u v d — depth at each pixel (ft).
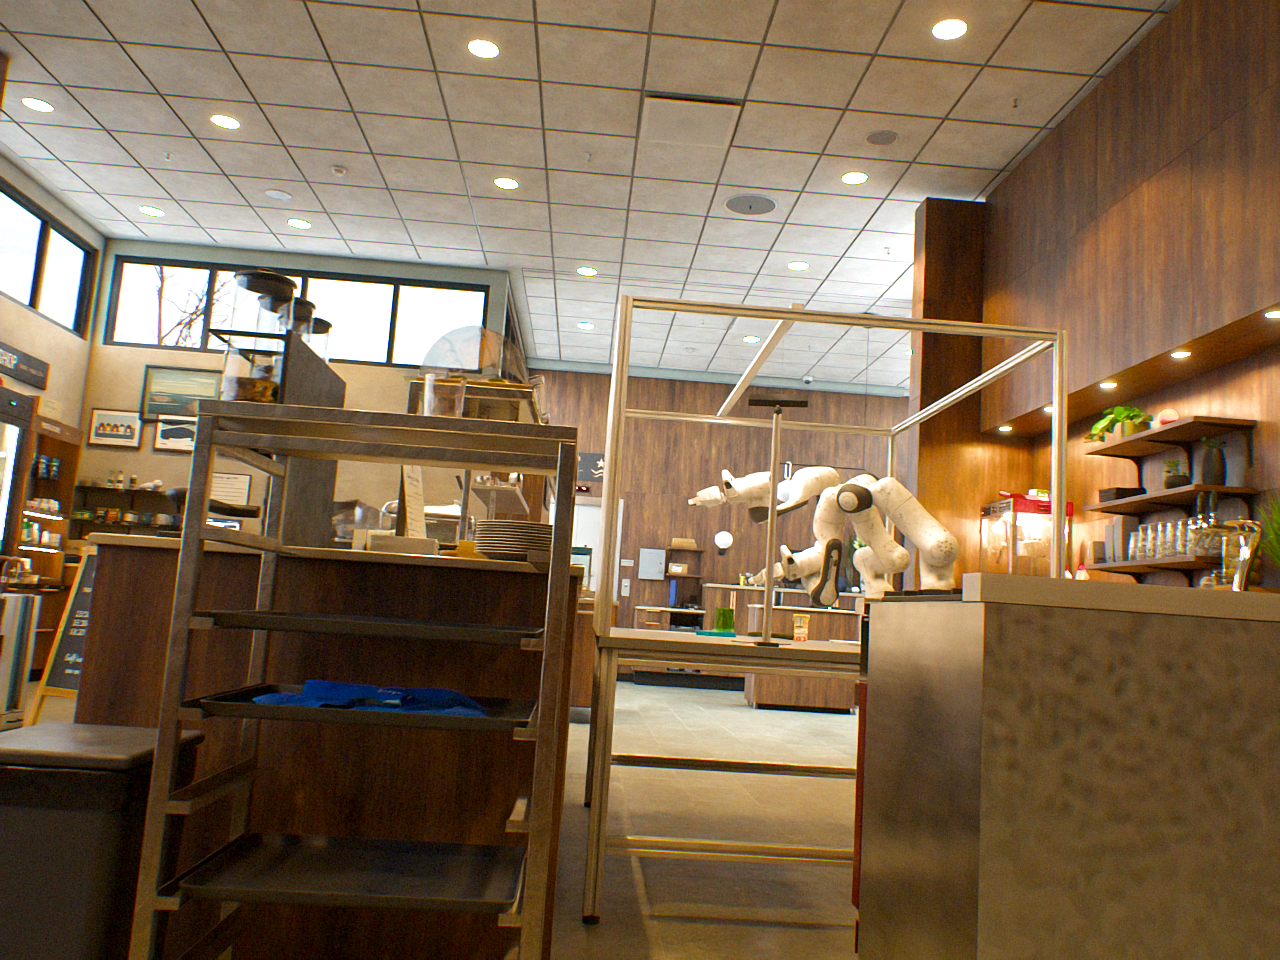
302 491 6.993
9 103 22.261
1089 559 19.777
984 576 6.023
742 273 30.071
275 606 6.235
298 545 6.901
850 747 23.549
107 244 30.634
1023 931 5.782
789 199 24.598
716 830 13.344
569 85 19.923
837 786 17.681
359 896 4.759
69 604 17.793
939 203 23.270
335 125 22.284
